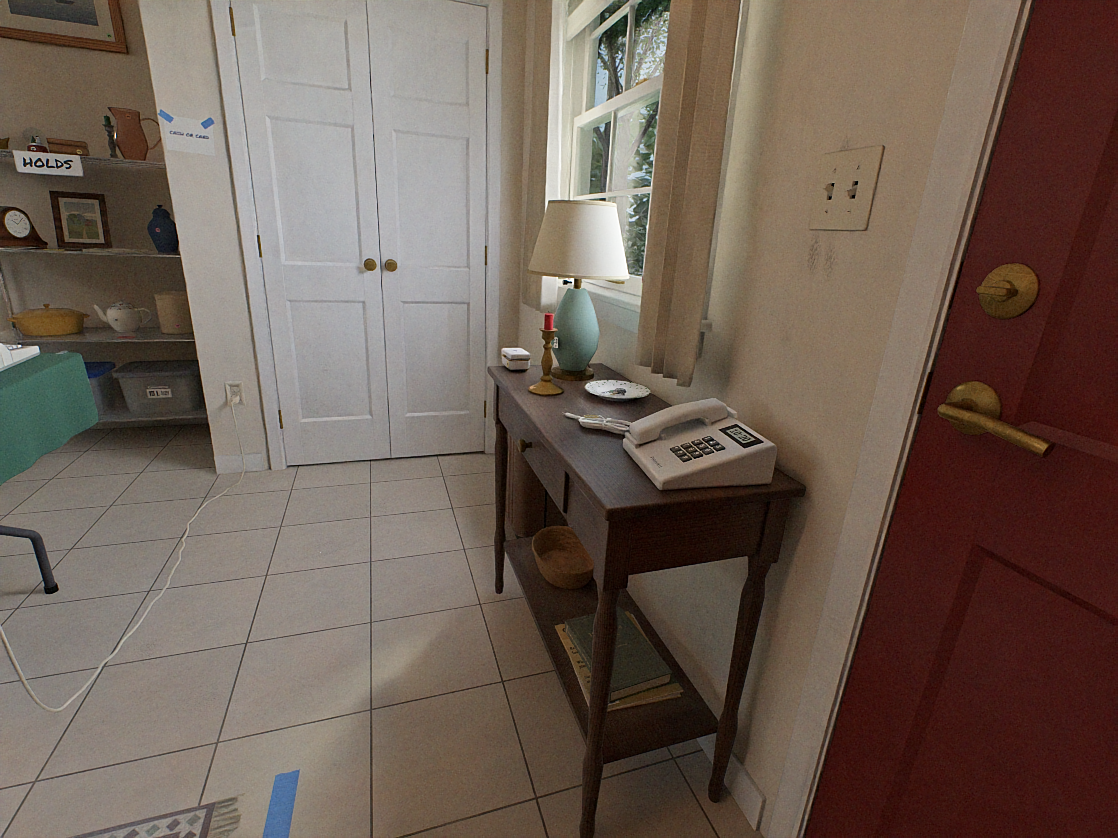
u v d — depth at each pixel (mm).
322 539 2052
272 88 2142
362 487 2473
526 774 1205
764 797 1090
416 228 2472
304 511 2242
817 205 874
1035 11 584
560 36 1698
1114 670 554
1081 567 573
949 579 709
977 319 658
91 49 2488
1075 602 585
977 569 681
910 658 769
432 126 2360
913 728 772
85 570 1802
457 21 2267
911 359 729
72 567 1813
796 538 969
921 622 750
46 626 1553
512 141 2481
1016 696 643
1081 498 570
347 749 1240
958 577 697
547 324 1310
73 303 2764
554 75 1737
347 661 1488
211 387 2407
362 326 2537
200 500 2282
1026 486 618
